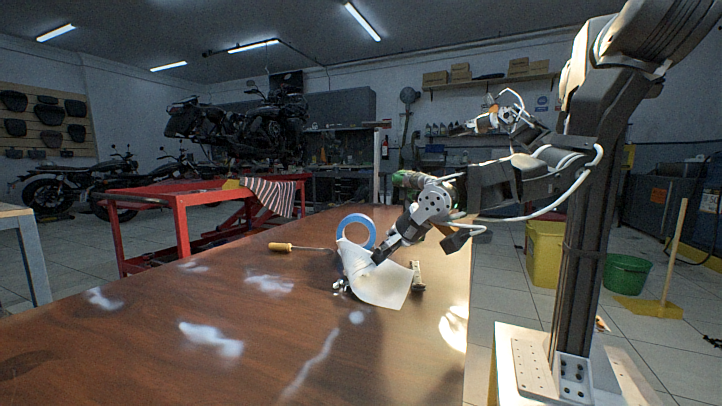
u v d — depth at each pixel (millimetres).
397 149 5653
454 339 410
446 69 5032
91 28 4267
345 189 5336
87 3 3587
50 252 2969
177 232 1051
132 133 6141
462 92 4983
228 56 5423
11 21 4049
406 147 5362
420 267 685
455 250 438
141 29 4301
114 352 383
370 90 5363
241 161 3691
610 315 1756
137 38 4618
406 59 5288
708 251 2541
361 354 379
